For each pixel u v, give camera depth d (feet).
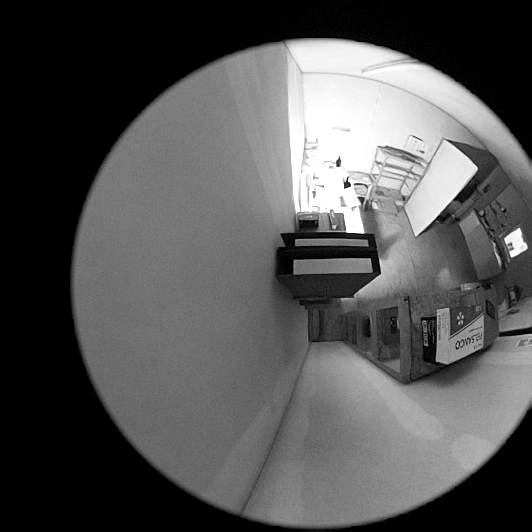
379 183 7.146
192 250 0.313
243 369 0.557
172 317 0.229
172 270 0.238
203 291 0.371
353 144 4.687
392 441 0.484
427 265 7.460
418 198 6.775
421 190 6.224
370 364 2.569
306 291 1.807
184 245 0.276
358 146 4.769
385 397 1.204
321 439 0.658
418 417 0.651
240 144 0.412
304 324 3.853
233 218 0.536
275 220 1.232
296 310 2.497
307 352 4.171
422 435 0.411
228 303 0.523
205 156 0.244
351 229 4.515
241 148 0.435
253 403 0.551
